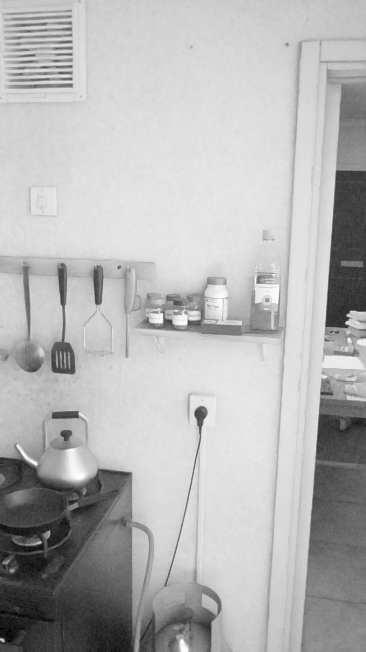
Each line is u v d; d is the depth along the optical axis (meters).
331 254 7.016
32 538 1.475
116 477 1.813
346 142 6.744
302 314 1.636
